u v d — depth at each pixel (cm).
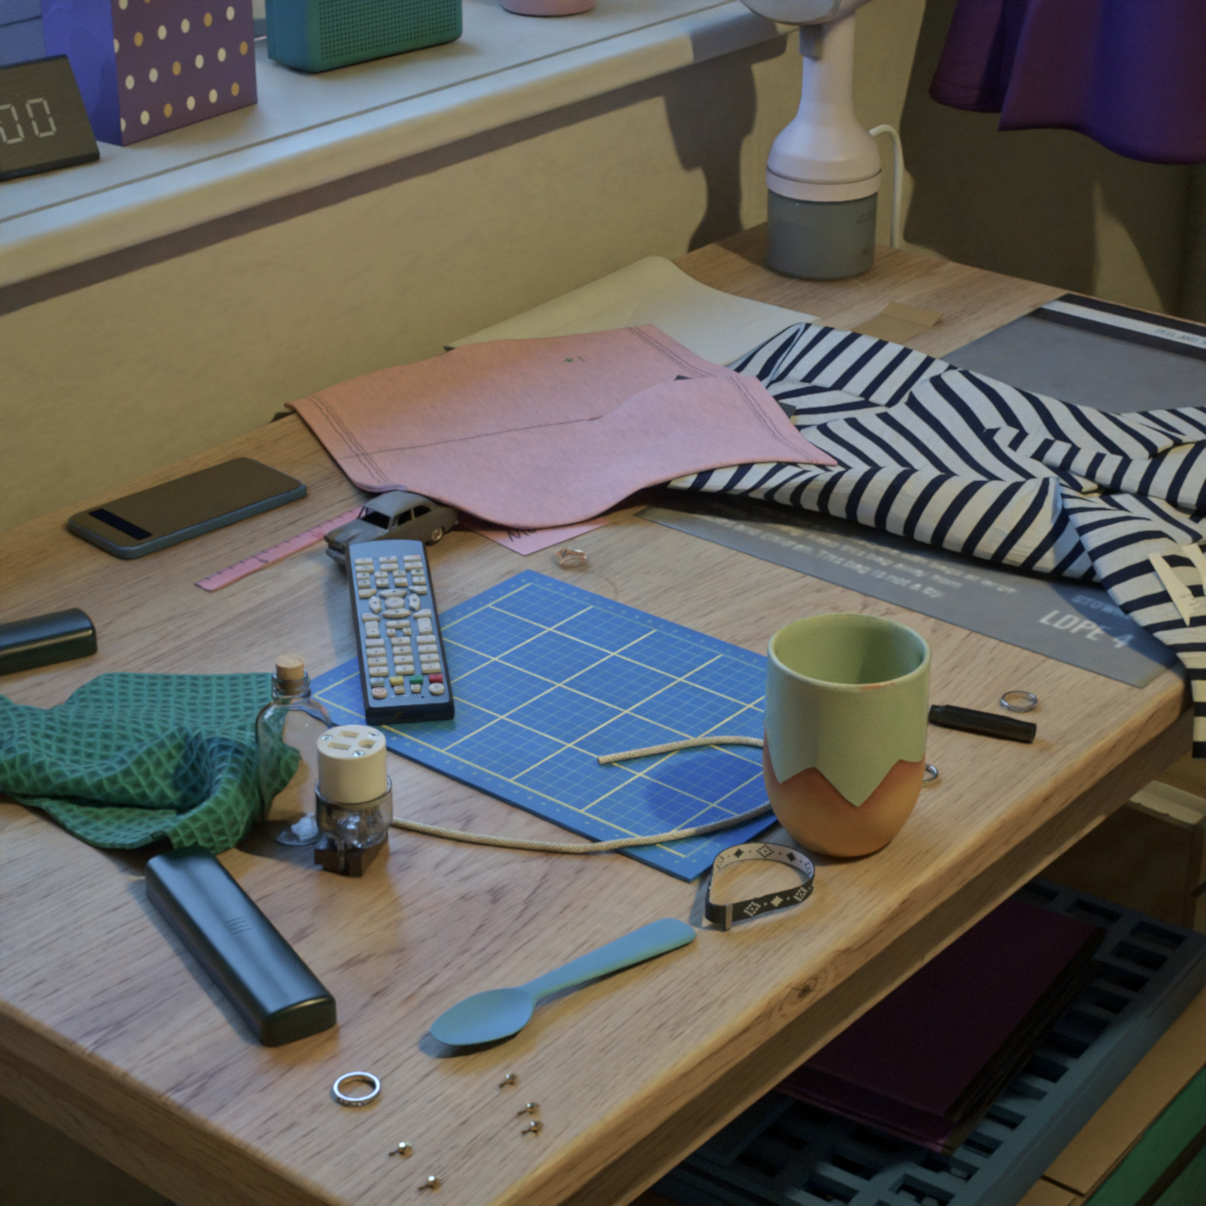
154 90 180.3
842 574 161.1
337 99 190.4
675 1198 186.0
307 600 157.8
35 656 149.3
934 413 179.0
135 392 178.3
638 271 208.1
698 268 213.8
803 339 188.3
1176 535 163.4
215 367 183.7
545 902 127.5
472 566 162.2
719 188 225.9
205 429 184.7
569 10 213.1
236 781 131.3
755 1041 120.2
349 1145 110.4
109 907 127.0
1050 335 199.5
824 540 165.6
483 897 127.9
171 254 177.2
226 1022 118.4
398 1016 118.9
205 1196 122.0
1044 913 201.9
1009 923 200.7
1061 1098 189.1
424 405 185.4
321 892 128.3
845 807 128.0
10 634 149.5
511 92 193.7
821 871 130.1
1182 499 167.7
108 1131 125.8
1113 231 287.7
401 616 150.9
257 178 175.3
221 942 121.2
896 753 127.3
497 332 197.0
